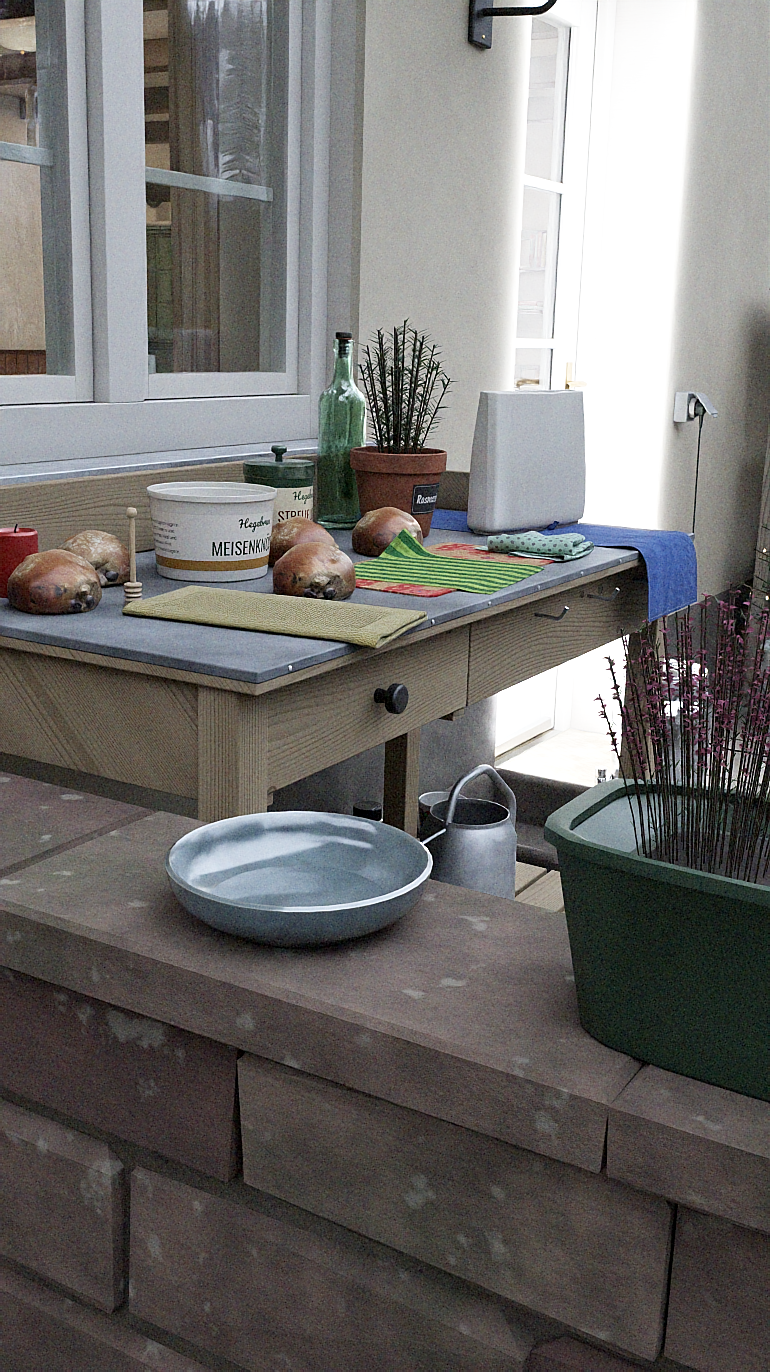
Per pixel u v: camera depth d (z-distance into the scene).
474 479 2.172
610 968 0.881
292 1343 1.065
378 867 1.147
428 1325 0.984
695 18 3.685
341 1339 1.033
